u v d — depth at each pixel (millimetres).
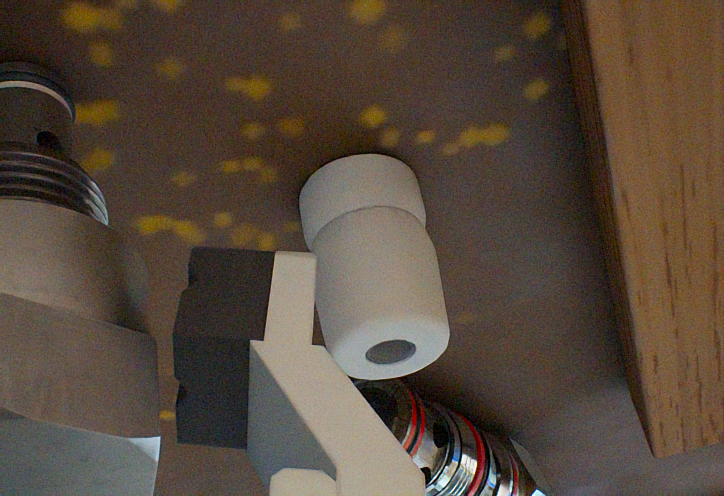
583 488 302
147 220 159
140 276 112
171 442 230
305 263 108
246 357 99
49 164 115
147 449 97
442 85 144
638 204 145
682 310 175
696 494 324
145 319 110
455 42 138
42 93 126
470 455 215
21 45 126
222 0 125
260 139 148
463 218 173
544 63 144
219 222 162
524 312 205
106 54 129
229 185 156
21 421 88
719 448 291
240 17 128
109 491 104
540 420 253
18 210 102
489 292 196
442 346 145
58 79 130
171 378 204
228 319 100
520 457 244
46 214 103
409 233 146
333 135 150
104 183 151
